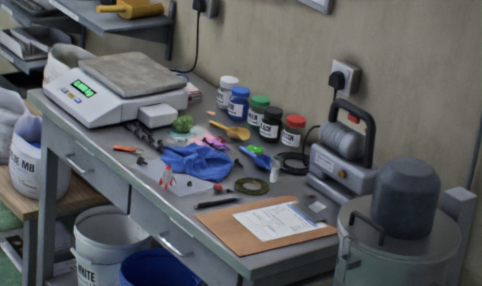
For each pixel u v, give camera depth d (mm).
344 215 2564
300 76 3383
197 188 3044
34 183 3817
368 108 3161
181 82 3453
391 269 2460
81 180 4035
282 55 3435
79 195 3931
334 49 3234
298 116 3330
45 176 3625
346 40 3185
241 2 3557
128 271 3531
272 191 3078
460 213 2635
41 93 3517
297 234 2867
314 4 3242
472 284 2954
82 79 3479
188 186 3047
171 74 3502
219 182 3091
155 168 3126
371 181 2958
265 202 3007
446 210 2663
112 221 3815
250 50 3564
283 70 3445
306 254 2796
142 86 3387
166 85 3420
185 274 3578
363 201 2638
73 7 3875
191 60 3850
